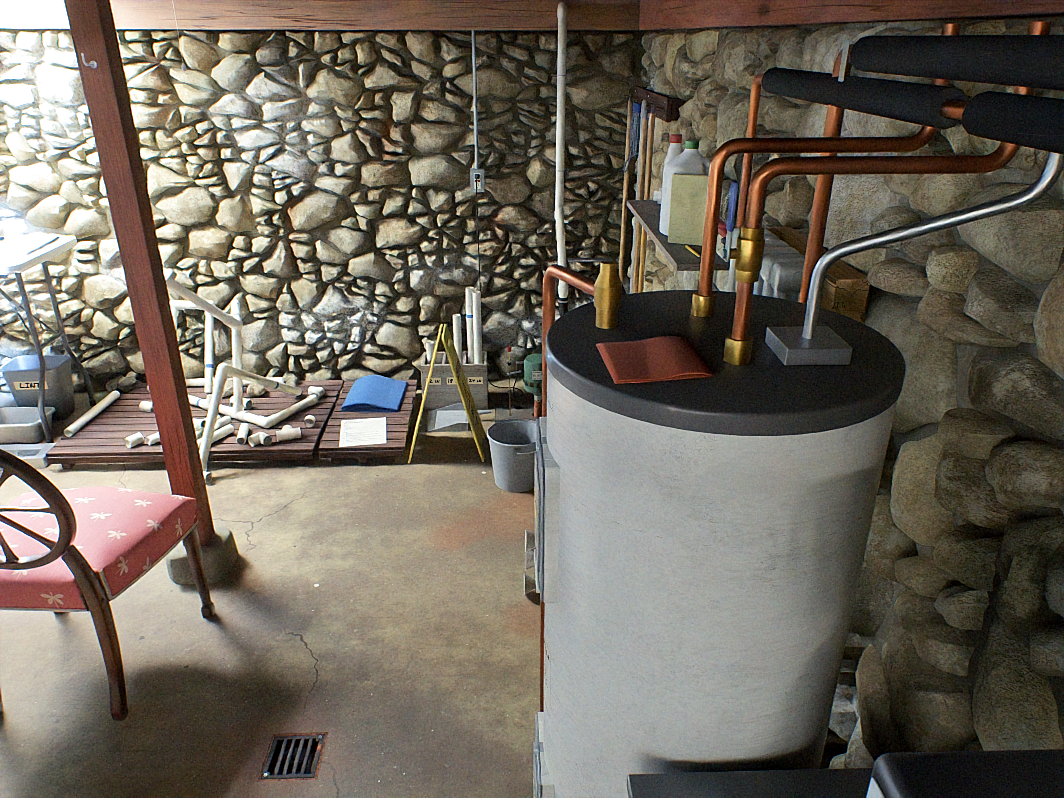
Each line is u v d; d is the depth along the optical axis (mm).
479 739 2267
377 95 3949
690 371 1038
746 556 1041
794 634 1116
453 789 2118
